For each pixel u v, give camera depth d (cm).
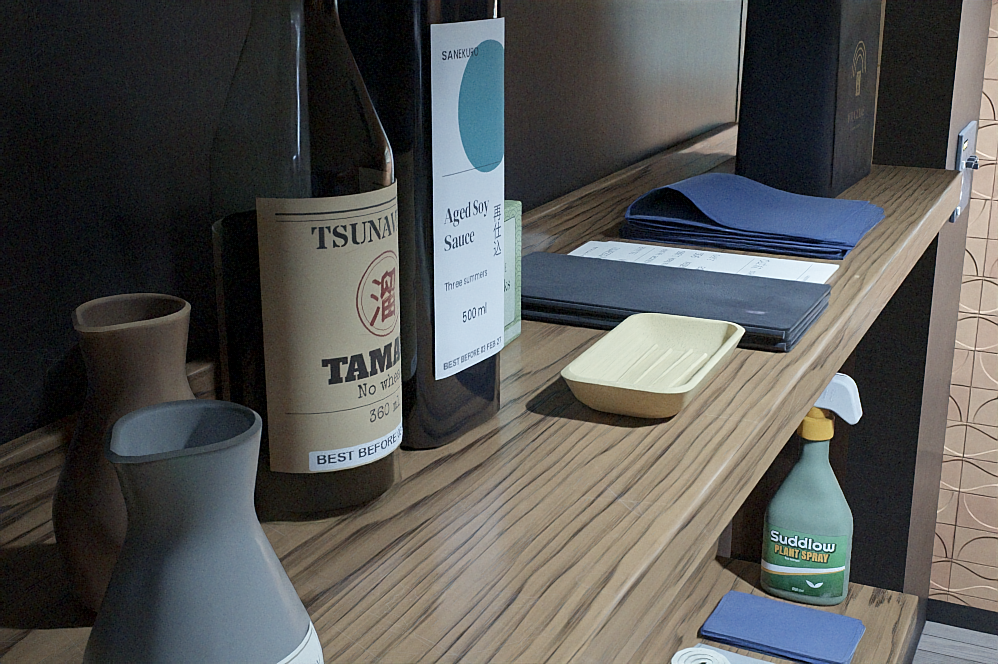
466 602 40.3
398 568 42.4
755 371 61.5
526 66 80.1
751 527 385.1
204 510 28.7
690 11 107.9
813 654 113.7
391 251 44.9
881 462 300.6
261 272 43.0
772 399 57.9
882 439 299.1
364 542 44.2
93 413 38.3
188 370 52.2
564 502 47.3
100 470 37.9
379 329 44.8
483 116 50.7
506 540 44.4
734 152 120.4
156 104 50.1
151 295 40.1
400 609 39.8
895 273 85.0
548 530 45.1
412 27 47.2
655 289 70.9
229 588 29.2
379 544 44.1
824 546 121.6
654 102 102.6
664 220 86.4
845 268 80.5
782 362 62.8
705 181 92.6
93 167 47.4
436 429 51.9
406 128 48.3
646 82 100.3
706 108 115.4
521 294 69.9
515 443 52.8
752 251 84.7
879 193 103.7
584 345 65.4
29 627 38.8
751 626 118.2
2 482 43.5
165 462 27.8
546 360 63.1
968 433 350.5
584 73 88.7
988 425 347.7
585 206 88.2
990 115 327.4
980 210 334.3
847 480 305.3
